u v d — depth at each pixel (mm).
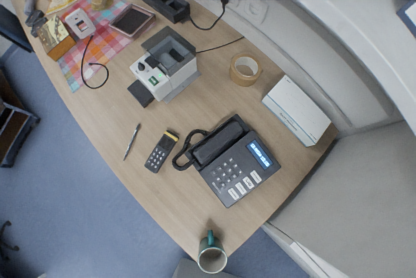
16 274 1132
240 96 595
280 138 576
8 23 630
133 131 576
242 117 585
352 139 532
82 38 626
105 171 1296
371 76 358
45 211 1240
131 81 601
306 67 482
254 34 580
